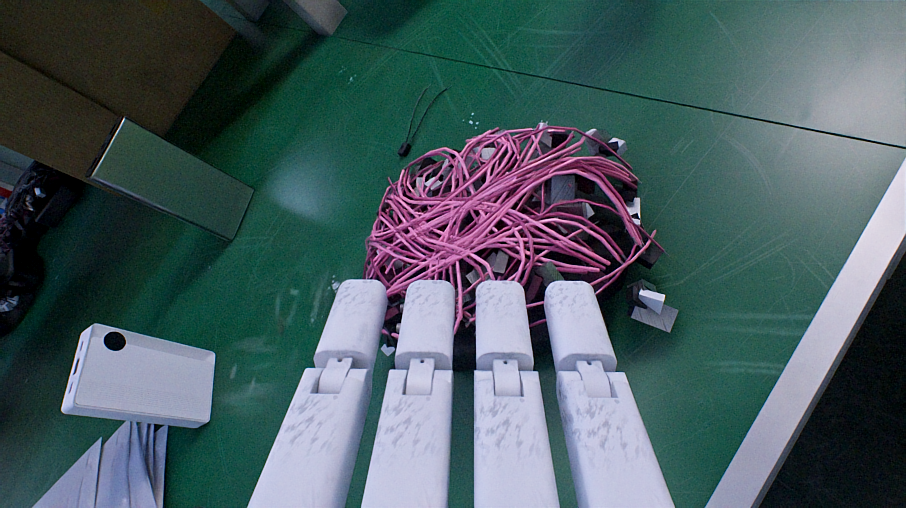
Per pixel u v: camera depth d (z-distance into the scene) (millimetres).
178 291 562
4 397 715
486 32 447
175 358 432
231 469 391
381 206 309
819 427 780
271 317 446
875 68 254
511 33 427
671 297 262
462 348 276
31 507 540
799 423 216
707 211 270
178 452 438
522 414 99
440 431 96
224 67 788
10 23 643
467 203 264
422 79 472
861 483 728
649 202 291
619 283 277
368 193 444
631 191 267
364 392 110
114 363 387
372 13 586
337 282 416
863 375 777
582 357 115
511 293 133
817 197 243
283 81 643
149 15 736
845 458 749
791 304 231
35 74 663
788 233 244
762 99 280
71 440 553
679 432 234
